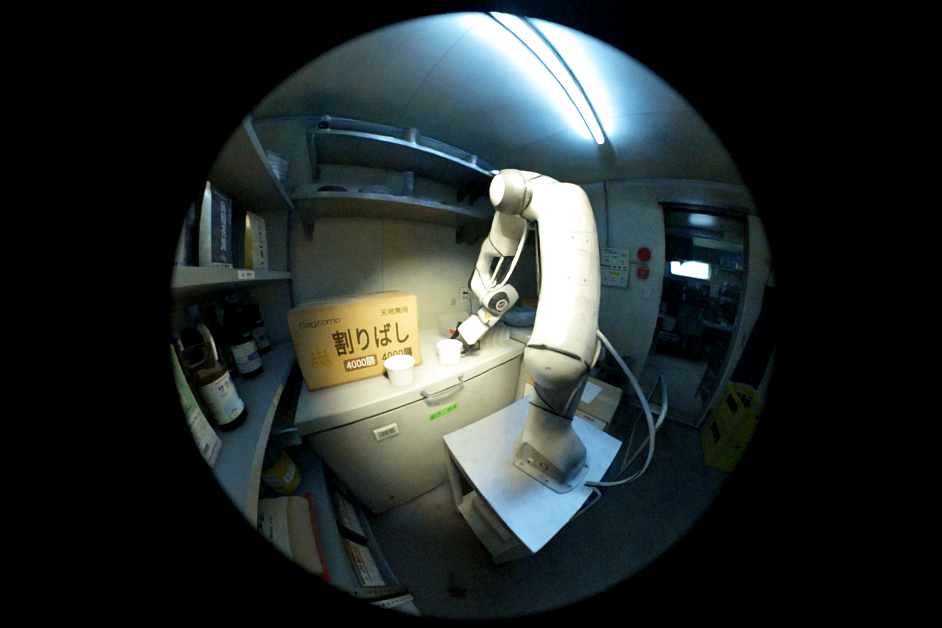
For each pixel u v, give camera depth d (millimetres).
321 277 770
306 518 170
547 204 250
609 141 677
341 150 522
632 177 980
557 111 568
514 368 968
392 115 615
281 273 492
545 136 836
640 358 1297
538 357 233
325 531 183
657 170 715
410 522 542
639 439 913
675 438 745
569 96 425
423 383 601
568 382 216
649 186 905
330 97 307
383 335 602
